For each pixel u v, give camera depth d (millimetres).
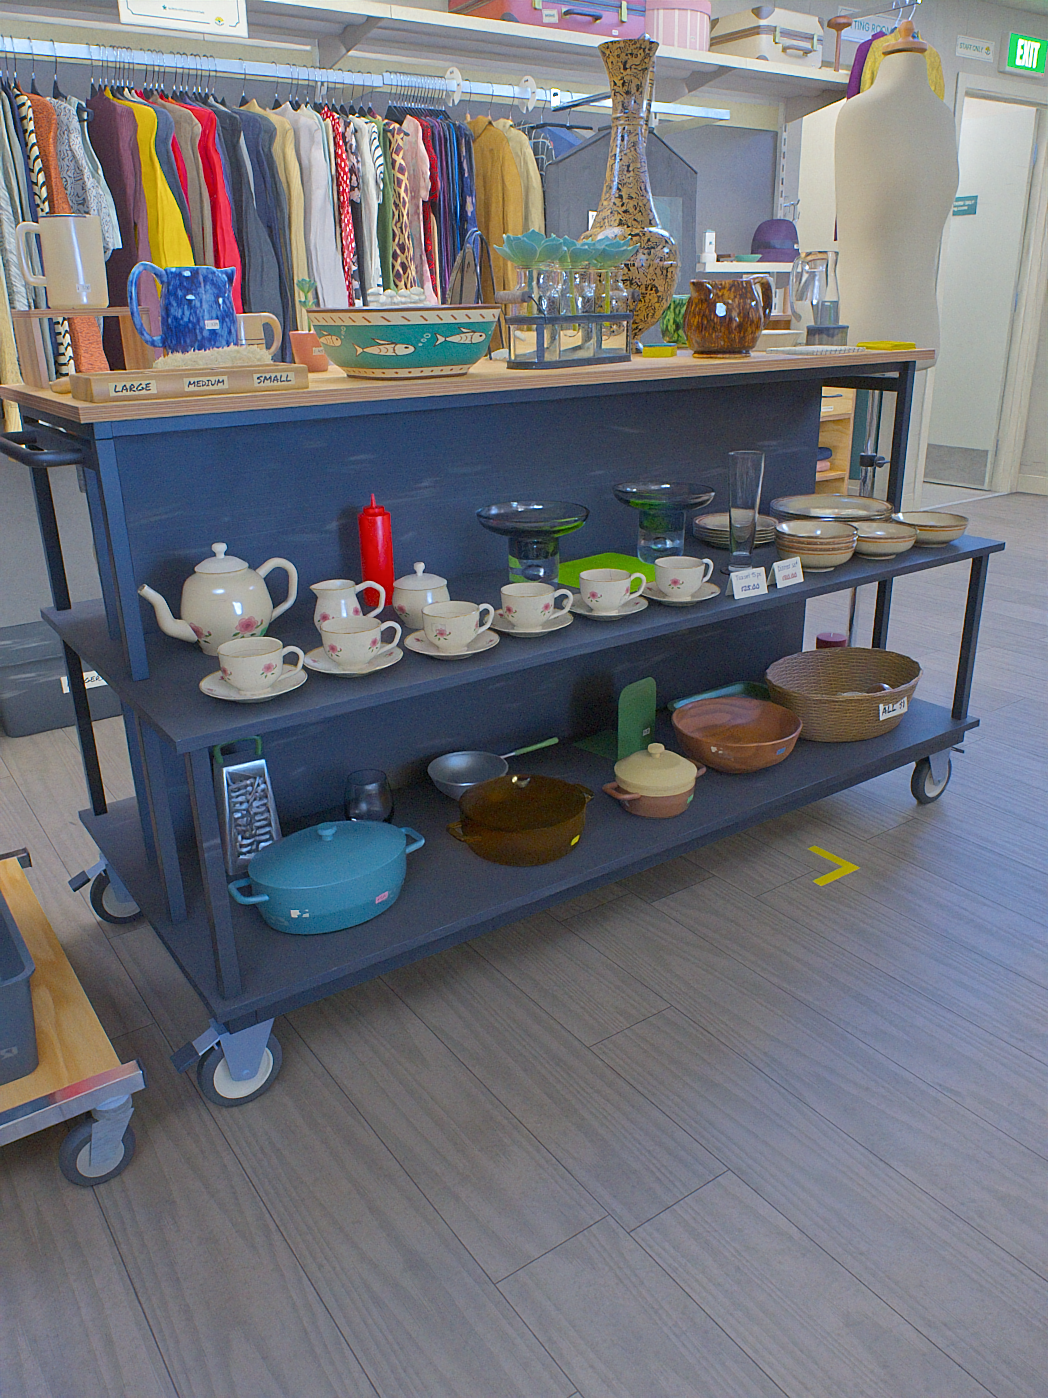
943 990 1794
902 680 2385
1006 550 4816
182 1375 1170
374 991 1824
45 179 2443
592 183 3042
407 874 1761
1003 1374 1152
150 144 2512
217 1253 1322
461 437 1931
